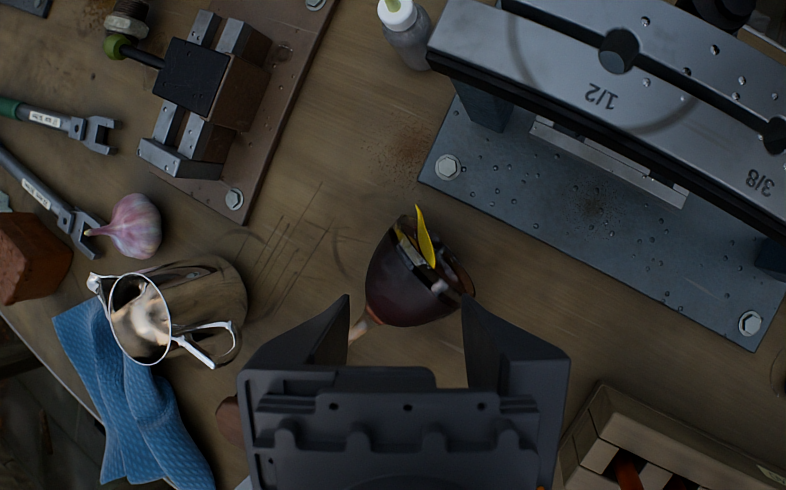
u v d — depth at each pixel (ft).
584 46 0.444
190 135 0.964
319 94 1.045
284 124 1.065
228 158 1.096
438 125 0.973
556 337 0.937
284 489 0.364
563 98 0.456
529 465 0.355
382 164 1.015
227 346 1.179
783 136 0.398
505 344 0.465
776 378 0.795
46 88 1.355
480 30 0.474
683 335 0.856
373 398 0.365
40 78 1.366
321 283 1.081
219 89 0.900
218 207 1.116
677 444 0.711
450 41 0.484
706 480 0.695
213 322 0.974
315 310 1.091
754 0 0.372
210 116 0.912
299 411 0.374
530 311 0.949
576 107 0.454
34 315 1.464
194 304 0.914
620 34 0.445
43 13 1.320
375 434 0.371
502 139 0.912
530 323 0.951
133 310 0.971
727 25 0.399
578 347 0.924
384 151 1.012
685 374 0.859
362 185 1.032
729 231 0.791
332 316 0.563
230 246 1.148
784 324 0.784
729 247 0.793
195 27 0.943
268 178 1.100
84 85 1.287
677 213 0.821
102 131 1.228
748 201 0.412
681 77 0.424
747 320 0.776
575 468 0.774
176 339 0.863
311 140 1.060
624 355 0.897
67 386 1.434
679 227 0.822
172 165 0.941
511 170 0.912
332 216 1.059
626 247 0.858
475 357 0.563
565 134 0.875
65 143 1.331
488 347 0.496
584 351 0.921
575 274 0.916
